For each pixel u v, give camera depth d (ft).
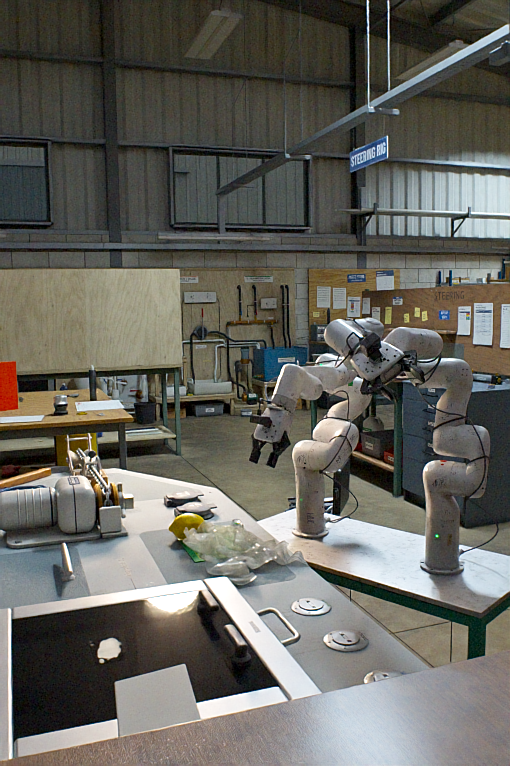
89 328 20.682
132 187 29.953
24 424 12.623
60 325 20.394
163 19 29.689
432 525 6.358
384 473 19.183
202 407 29.671
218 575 5.340
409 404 16.039
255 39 31.124
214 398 29.450
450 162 34.552
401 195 34.439
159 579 5.282
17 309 19.950
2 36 27.636
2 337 19.886
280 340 32.039
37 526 6.322
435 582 6.149
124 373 21.301
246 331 31.448
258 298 31.488
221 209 30.498
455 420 6.361
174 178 30.343
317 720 0.619
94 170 29.372
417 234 34.949
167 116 30.155
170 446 23.513
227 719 0.624
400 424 16.610
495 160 36.095
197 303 30.567
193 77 30.456
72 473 8.494
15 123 28.215
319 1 31.631
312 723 0.615
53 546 6.057
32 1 27.960
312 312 32.568
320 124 32.556
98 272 20.613
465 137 35.253
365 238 33.238
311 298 32.484
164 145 29.768
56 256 28.607
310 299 32.472
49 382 27.182
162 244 29.772
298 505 7.481
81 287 20.491
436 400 15.000
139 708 2.242
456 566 6.385
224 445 23.515
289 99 31.931
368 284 33.406
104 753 0.577
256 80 31.324
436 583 6.126
